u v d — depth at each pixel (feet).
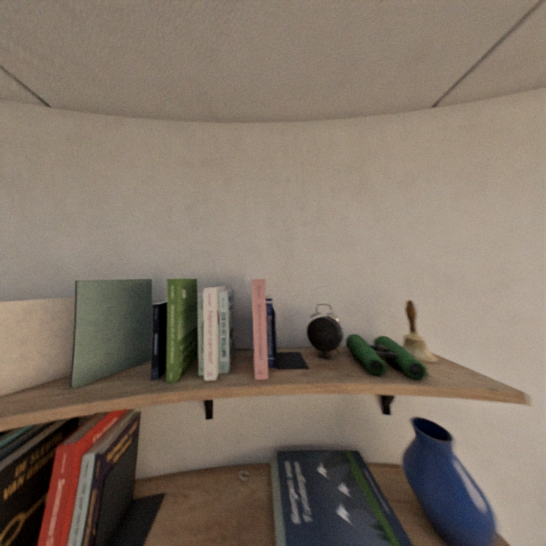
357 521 1.622
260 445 2.201
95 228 2.221
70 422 1.956
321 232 2.282
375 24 1.602
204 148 2.274
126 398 1.448
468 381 1.597
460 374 1.692
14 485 1.645
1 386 1.699
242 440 2.198
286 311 2.247
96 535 1.646
